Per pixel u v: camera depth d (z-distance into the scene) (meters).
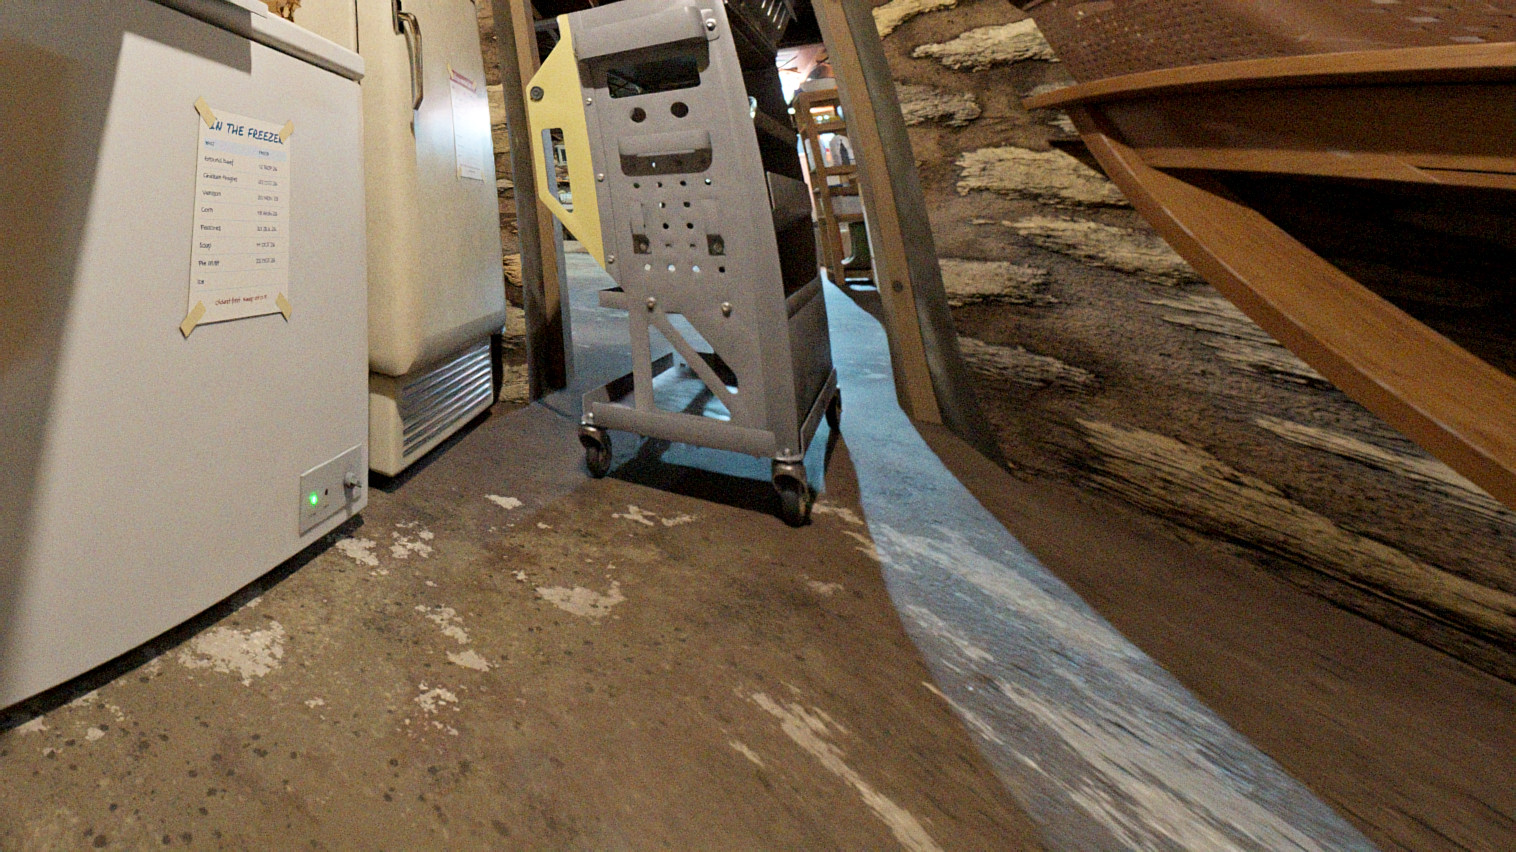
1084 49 0.721
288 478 0.712
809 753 0.369
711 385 0.847
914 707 0.412
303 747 0.391
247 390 0.695
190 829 0.310
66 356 0.527
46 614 0.438
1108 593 0.570
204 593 0.567
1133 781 0.408
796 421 0.718
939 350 0.926
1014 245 0.819
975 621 0.499
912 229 1.036
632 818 0.323
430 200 1.155
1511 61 0.446
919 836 0.341
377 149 1.143
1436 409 0.583
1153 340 0.717
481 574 0.673
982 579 0.553
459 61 1.480
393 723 0.417
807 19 4.149
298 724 0.420
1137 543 0.661
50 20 0.603
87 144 0.603
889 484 0.742
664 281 0.969
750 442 0.744
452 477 0.999
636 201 1.054
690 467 0.942
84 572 0.477
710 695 0.411
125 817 0.315
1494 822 0.477
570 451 1.093
